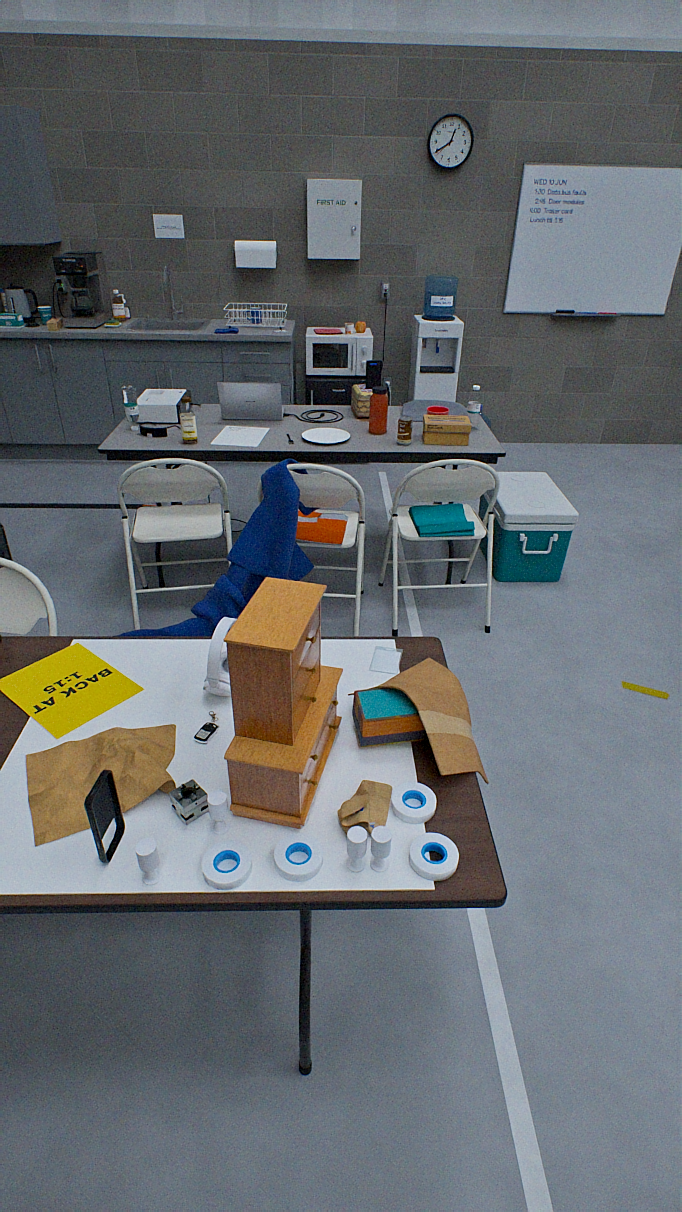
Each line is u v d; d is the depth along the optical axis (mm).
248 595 2925
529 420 5310
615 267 4716
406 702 1331
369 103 4184
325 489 2662
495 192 4461
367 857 1127
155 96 4138
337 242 4464
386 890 1077
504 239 4613
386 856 1084
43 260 4610
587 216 4540
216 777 1275
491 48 4054
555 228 4574
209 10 4038
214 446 2942
